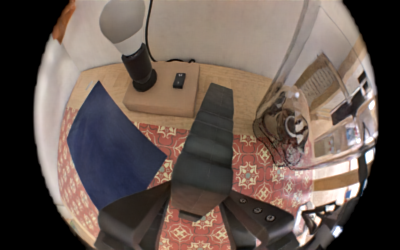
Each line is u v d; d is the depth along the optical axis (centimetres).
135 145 16.3
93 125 16.0
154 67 19.2
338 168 96.6
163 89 17.5
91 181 11.5
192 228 12.3
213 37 19.7
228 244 11.1
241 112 20.8
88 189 10.5
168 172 15.7
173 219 12.7
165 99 16.9
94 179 12.0
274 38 17.0
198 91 21.5
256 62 23.7
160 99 16.8
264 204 5.0
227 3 13.0
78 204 7.0
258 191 15.5
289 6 9.7
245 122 20.1
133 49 10.7
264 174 16.7
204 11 14.8
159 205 5.4
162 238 10.7
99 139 15.3
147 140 16.9
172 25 17.3
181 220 12.8
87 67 22.5
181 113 17.8
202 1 13.0
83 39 12.5
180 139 17.8
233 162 17.2
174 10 14.4
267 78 25.2
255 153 18.0
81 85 19.5
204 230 12.3
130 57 11.8
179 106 16.7
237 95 22.1
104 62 23.0
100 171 13.1
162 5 13.2
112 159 14.6
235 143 18.4
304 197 14.4
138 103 16.2
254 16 14.2
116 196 12.1
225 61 25.0
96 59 21.0
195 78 18.9
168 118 19.0
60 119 14.0
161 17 15.4
